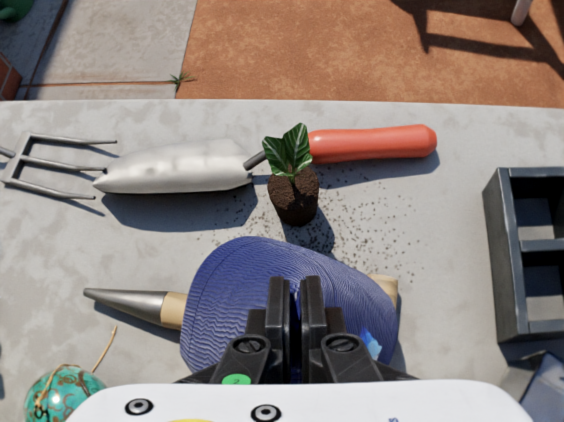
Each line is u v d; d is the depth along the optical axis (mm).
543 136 441
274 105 504
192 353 292
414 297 396
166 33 1734
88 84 1689
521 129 449
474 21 1562
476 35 1534
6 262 470
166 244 453
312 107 496
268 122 496
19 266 465
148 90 1627
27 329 434
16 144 525
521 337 337
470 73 1471
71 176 504
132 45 1734
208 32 1708
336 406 92
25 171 517
